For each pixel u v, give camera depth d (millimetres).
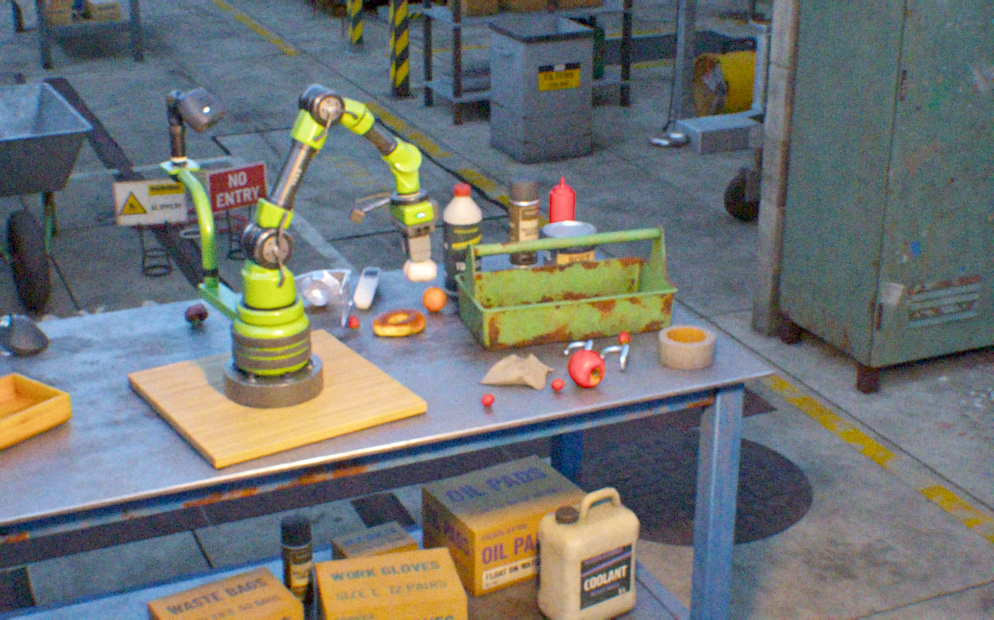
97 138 7573
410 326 3067
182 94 2920
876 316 4739
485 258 3495
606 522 3155
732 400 2958
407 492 4258
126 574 3857
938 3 4414
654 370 2923
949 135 4598
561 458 3667
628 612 3264
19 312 5470
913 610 3723
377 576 3148
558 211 3426
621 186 6893
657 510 4161
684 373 2911
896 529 4083
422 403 2737
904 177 4583
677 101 7473
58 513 2422
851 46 4646
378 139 2735
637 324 3078
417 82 8697
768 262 5207
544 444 4526
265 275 2670
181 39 9731
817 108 4852
